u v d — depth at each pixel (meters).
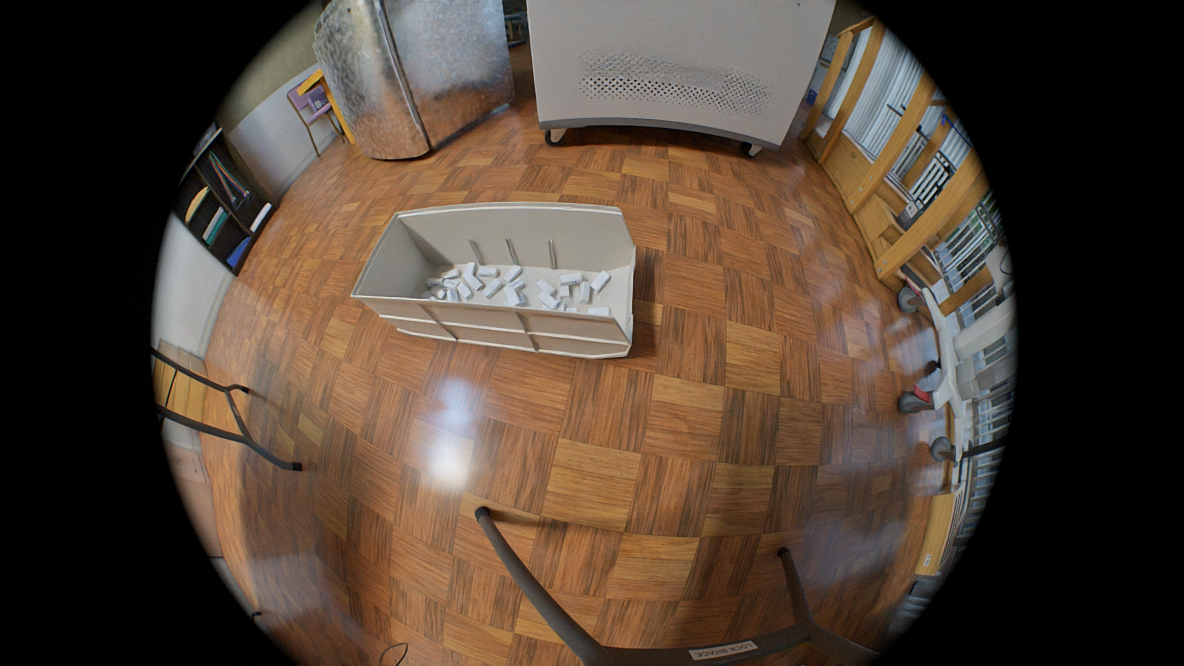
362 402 0.477
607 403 0.488
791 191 0.776
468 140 0.874
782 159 0.892
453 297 0.549
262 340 0.536
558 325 0.399
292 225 0.808
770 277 0.599
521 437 0.464
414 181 0.776
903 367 0.490
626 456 0.452
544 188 0.709
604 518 0.409
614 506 0.418
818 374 0.498
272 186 0.907
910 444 0.381
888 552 0.244
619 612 0.328
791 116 0.560
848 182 0.759
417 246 0.540
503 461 0.447
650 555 0.378
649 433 0.467
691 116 0.659
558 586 0.354
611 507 0.417
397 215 0.448
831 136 0.758
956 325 0.531
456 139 0.890
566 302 0.561
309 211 0.826
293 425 0.434
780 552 0.340
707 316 0.553
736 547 0.369
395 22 0.247
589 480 0.436
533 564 0.372
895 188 0.493
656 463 0.446
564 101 0.607
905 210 0.476
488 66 0.716
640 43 0.419
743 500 0.408
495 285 0.563
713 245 0.631
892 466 0.371
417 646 0.241
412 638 0.251
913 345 0.521
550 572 0.366
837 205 0.793
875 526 0.309
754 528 0.381
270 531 0.266
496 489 0.427
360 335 0.540
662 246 0.624
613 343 0.427
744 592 0.321
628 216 0.662
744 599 0.312
